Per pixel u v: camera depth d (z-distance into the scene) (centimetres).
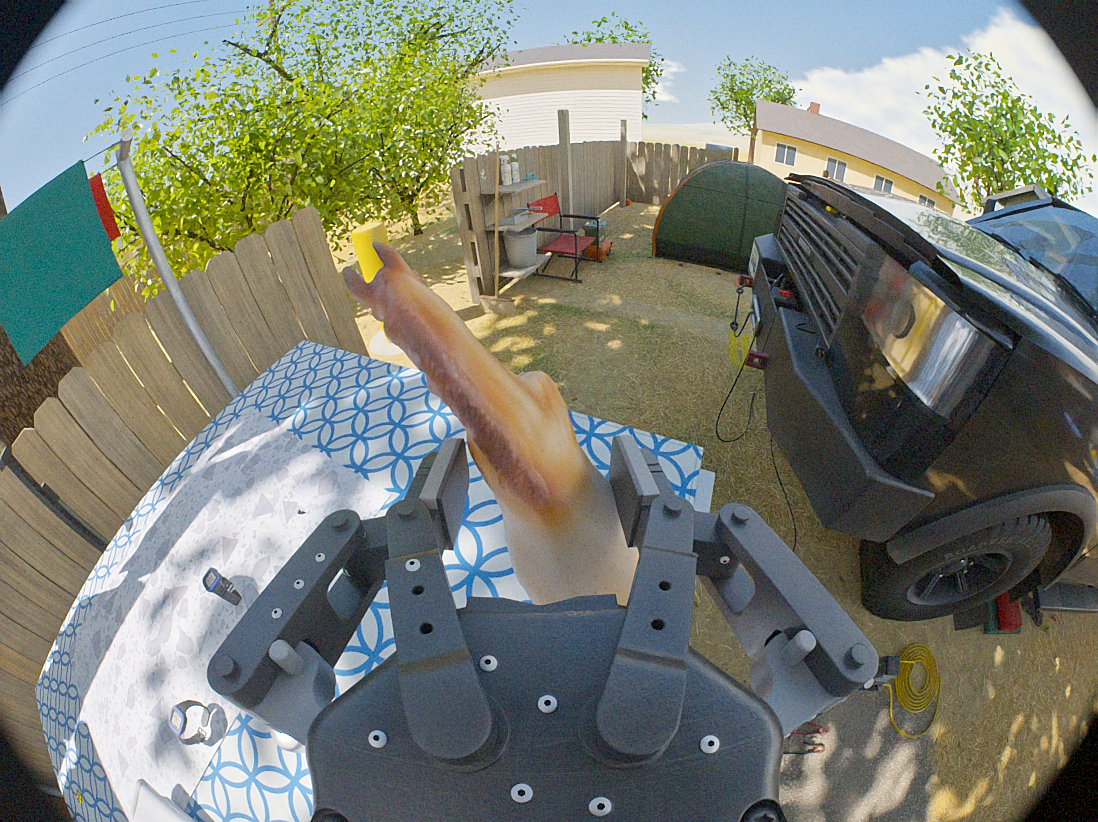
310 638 5.7
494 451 9.7
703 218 295.2
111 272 39.5
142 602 36.0
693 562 6.4
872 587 77.6
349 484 60.6
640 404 185.4
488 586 46.9
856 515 59.9
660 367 206.9
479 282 268.8
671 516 8.4
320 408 77.9
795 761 58.2
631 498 10.1
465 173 202.1
